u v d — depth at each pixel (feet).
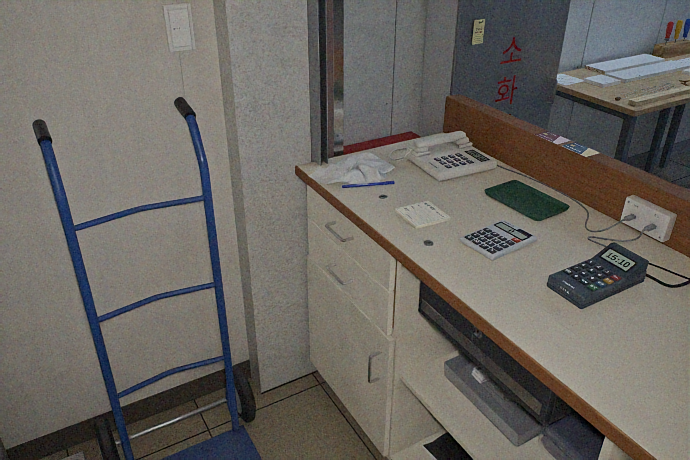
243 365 7.400
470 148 6.176
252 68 5.428
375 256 5.174
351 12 7.990
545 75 9.355
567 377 3.479
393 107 9.040
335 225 5.726
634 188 4.850
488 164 5.884
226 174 6.136
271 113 5.724
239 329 7.131
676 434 3.123
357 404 6.367
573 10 10.068
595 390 3.391
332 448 6.621
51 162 4.582
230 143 5.897
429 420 6.220
